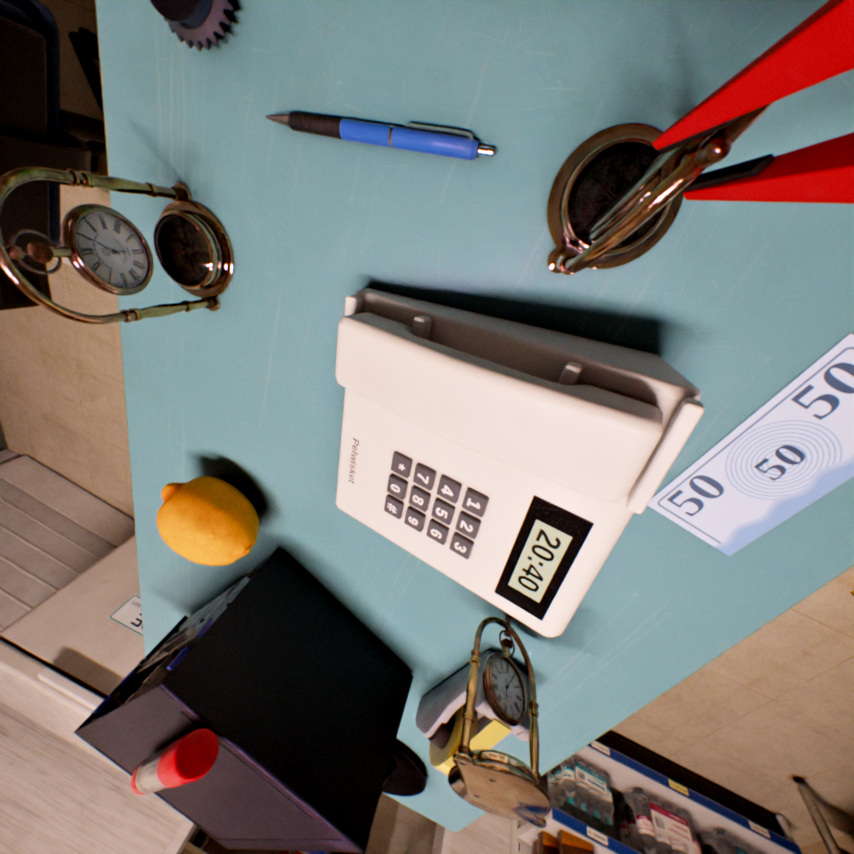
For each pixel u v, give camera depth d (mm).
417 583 371
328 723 341
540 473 178
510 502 232
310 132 220
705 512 260
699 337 217
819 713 1389
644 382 173
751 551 263
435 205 225
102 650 1297
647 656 331
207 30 207
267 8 206
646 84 179
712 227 194
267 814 333
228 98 230
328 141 226
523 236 219
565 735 411
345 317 217
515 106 195
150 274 241
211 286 284
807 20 63
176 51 227
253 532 353
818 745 1455
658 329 221
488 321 221
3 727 1405
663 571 290
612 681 356
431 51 195
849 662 1266
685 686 1511
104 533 1955
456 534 261
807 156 78
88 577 1467
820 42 56
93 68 1029
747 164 92
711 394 228
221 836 414
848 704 1338
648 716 1643
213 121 239
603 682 360
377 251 245
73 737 1301
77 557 1831
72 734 1287
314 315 277
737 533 260
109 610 1401
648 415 155
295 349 294
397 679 417
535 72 187
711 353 219
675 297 212
